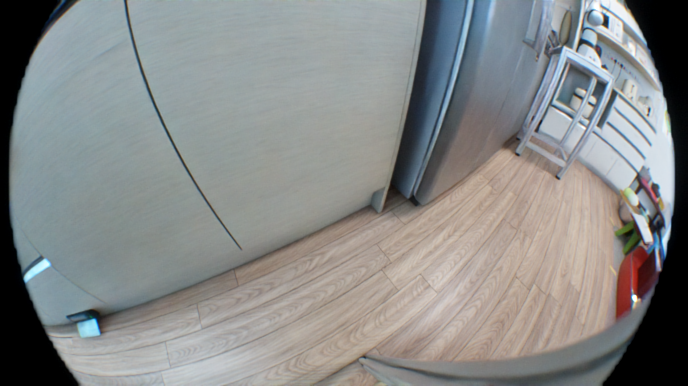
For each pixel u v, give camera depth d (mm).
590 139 1009
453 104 471
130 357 266
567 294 426
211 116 251
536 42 381
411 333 446
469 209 789
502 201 823
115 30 107
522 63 519
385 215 769
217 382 311
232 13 184
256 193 385
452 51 408
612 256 459
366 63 339
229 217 381
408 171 731
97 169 172
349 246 665
